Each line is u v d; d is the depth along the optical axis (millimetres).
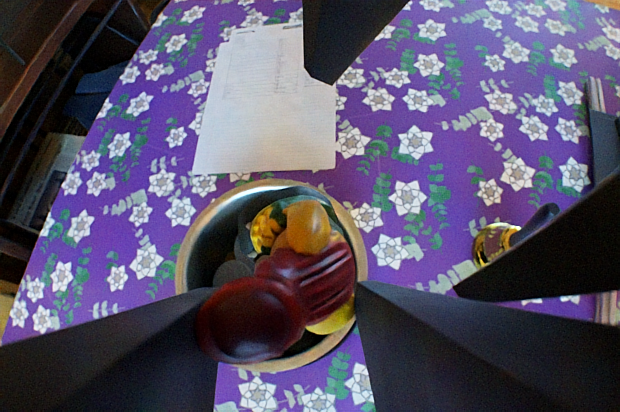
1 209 868
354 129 539
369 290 86
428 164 500
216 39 663
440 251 451
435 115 530
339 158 523
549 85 526
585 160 468
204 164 550
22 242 1035
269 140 551
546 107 511
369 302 86
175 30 696
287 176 523
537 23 582
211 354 71
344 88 571
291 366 334
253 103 583
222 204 413
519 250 60
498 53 563
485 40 577
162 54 671
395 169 504
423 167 500
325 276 86
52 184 851
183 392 58
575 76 526
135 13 836
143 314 62
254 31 655
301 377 415
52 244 537
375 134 530
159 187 547
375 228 475
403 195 488
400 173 501
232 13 689
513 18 592
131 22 871
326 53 104
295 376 416
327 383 408
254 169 534
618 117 448
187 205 527
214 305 70
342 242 96
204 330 70
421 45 588
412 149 513
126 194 551
